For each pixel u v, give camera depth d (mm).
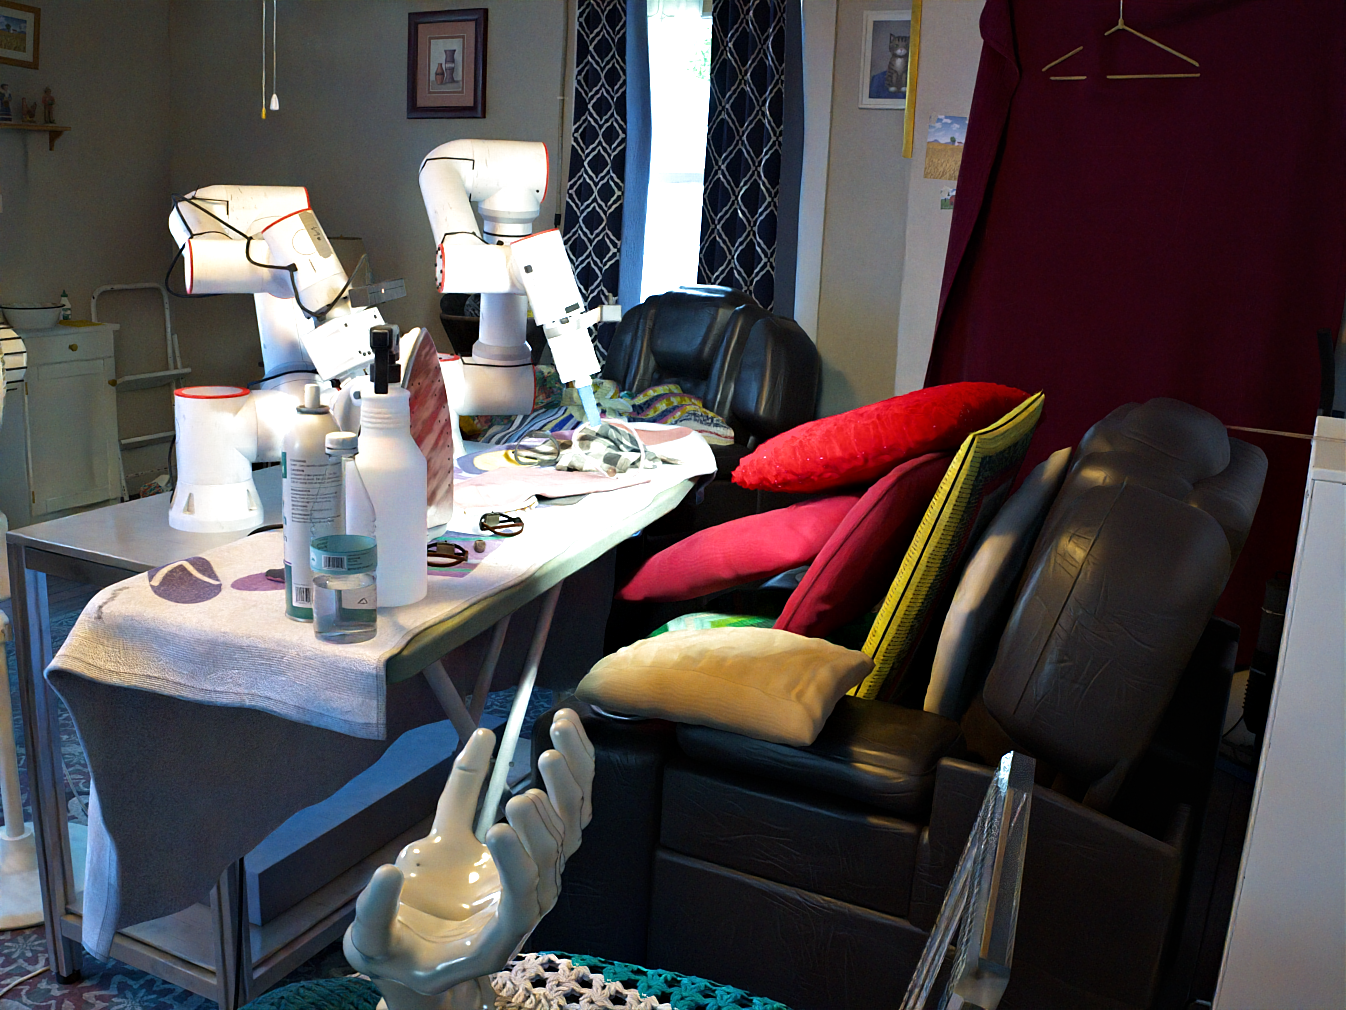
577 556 1641
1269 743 1222
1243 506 1528
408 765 2453
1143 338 3195
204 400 1928
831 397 4246
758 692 1546
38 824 2025
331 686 1230
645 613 3414
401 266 4983
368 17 4838
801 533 1943
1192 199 3071
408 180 4891
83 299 5196
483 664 1960
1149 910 1420
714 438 3535
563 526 1736
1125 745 1452
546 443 2262
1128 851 1420
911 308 3503
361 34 4869
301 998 894
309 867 2145
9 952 2172
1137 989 1444
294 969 2188
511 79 4591
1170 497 1518
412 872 859
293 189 2204
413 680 2101
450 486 1626
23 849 2376
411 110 4792
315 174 5104
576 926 1817
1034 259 3283
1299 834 1222
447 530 1693
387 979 766
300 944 2028
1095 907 1451
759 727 1535
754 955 1684
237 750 1660
